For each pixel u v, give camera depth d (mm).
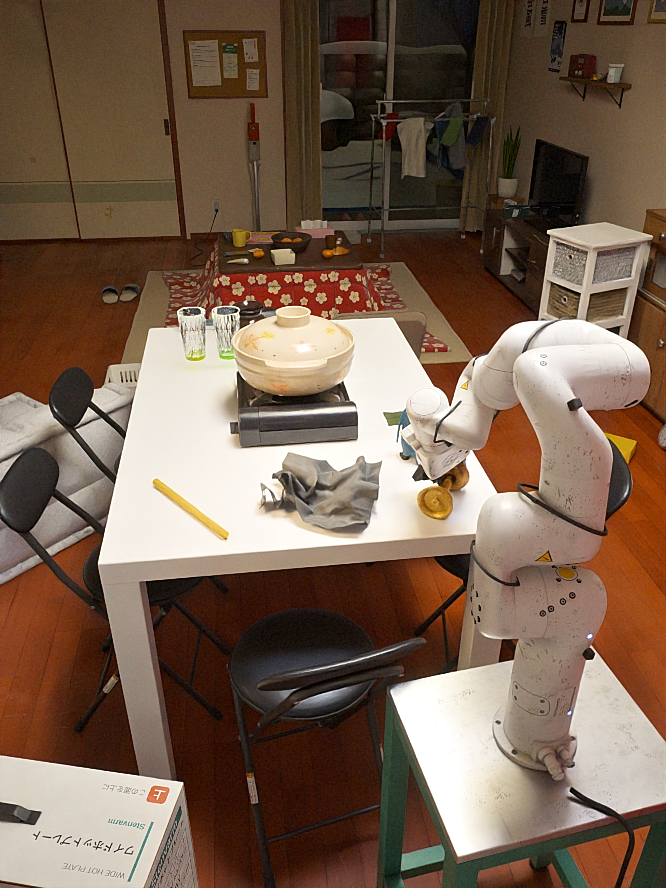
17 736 1866
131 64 5463
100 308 4641
